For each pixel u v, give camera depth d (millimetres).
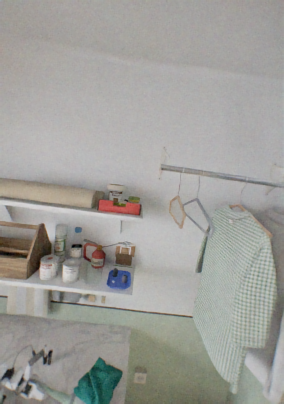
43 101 932
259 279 533
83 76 914
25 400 739
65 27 765
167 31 706
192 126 963
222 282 736
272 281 520
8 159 979
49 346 970
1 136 958
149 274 1103
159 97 936
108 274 946
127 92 930
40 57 898
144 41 774
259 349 765
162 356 1207
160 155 986
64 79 915
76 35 801
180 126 962
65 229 964
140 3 609
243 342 559
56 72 910
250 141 981
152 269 1097
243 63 825
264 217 826
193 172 689
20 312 1067
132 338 1180
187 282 1116
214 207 1038
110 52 876
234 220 711
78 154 980
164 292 1125
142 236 1062
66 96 929
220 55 793
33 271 859
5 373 637
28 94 925
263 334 543
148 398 1261
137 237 1063
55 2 652
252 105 950
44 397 634
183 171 679
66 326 1100
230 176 693
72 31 781
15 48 890
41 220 1039
